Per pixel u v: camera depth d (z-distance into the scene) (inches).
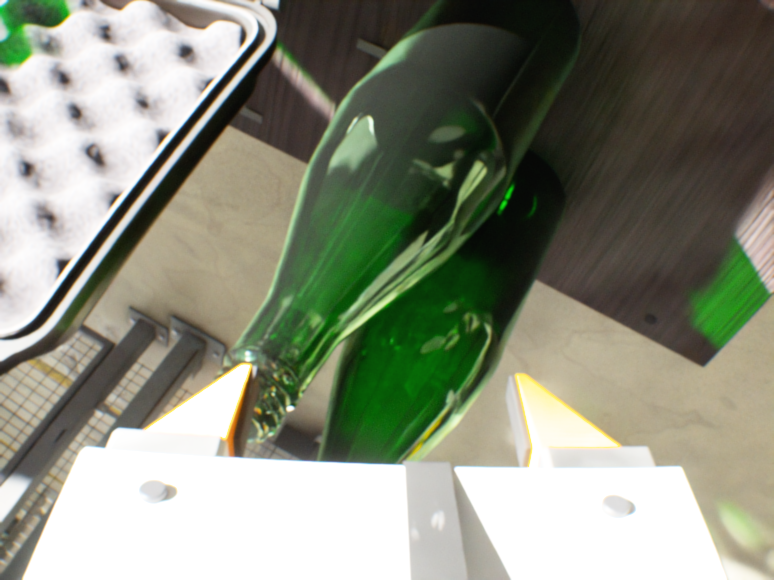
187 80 13.16
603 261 21.85
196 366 85.19
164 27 14.43
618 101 18.32
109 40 14.40
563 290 23.25
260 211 66.87
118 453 6.18
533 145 20.26
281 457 86.75
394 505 5.86
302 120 23.02
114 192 11.97
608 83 18.11
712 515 69.27
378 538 5.54
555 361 64.06
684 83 17.23
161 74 13.83
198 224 71.80
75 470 5.96
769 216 18.50
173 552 5.28
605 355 61.14
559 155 20.12
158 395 79.15
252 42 13.50
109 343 85.64
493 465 78.33
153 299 84.41
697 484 67.11
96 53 13.61
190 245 74.58
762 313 51.70
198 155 13.29
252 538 5.47
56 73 13.61
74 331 11.57
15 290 11.34
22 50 14.16
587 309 58.68
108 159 12.66
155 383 79.90
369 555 5.39
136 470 6.01
